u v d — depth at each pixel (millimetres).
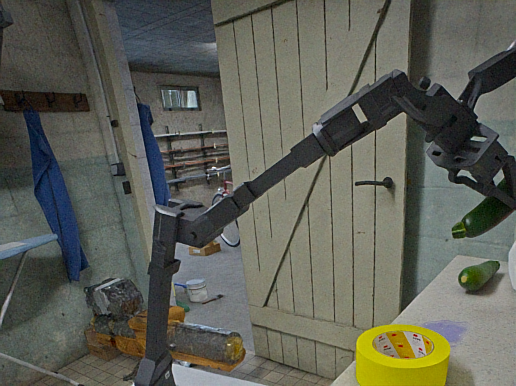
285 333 2238
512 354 573
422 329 551
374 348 513
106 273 2671
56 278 2373
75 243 2286
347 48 1290
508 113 1239
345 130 438
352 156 1513
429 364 471
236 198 494
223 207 489
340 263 1801
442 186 1486
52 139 2108
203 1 2764
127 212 2584
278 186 1793
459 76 1258
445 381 519
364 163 1499
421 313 714
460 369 547
